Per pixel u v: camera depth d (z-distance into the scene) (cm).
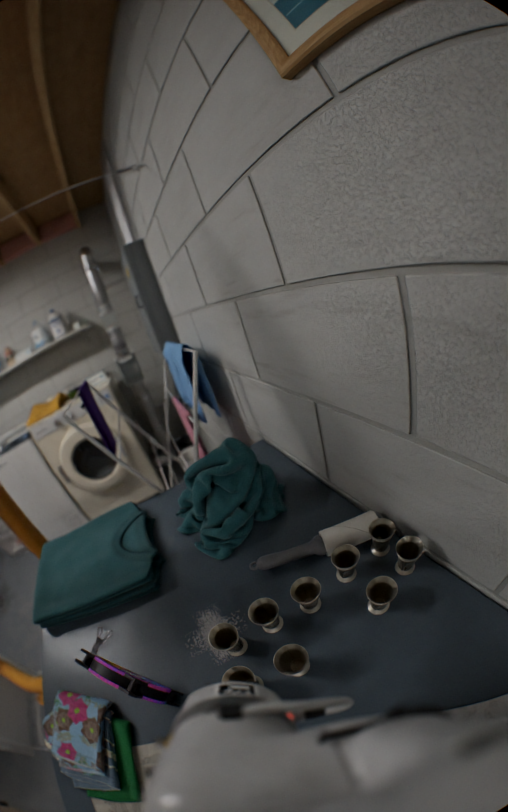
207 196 43.2
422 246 17.6
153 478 195.8
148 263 111.7
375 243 21.8
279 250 35.4
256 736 5.6
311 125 17.6
